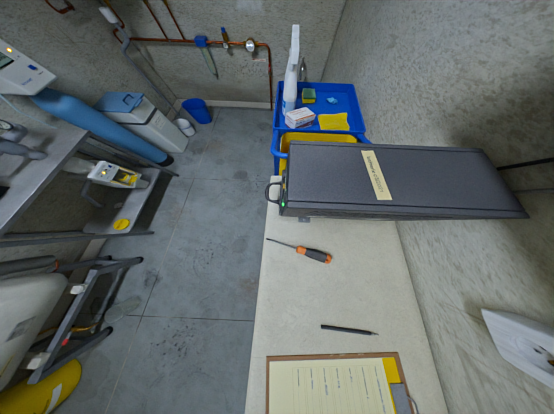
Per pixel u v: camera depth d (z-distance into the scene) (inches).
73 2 35.66
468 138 10.90
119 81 46.75
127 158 49.37
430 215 7.94
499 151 9.29
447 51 12.82
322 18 41.82
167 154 57.40
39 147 27.32
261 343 12.22
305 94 26.93
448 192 7.82
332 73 45.50
